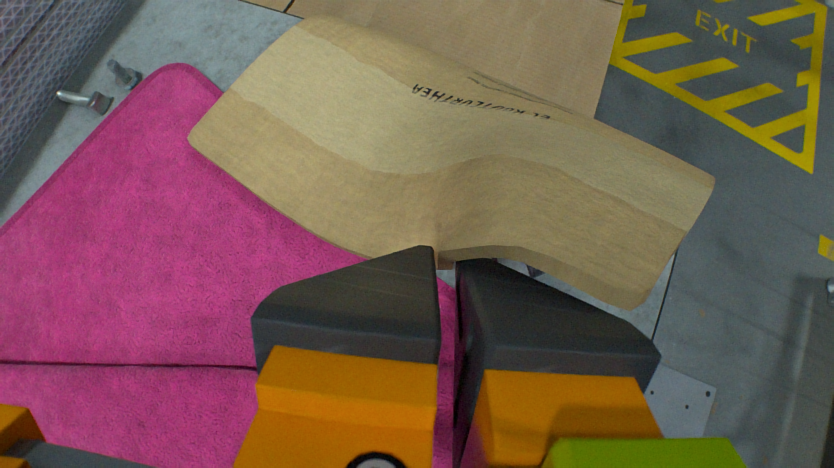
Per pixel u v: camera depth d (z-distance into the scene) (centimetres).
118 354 16.9
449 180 12.5
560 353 5.6
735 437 100.9
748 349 106.8
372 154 17.2
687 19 133.5
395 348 5.7
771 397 103.8
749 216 116.4
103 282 17.6
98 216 18.3
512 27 53.0
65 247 17.9
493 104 17.3
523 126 14.2
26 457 5.1
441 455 16.3
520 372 5.7
